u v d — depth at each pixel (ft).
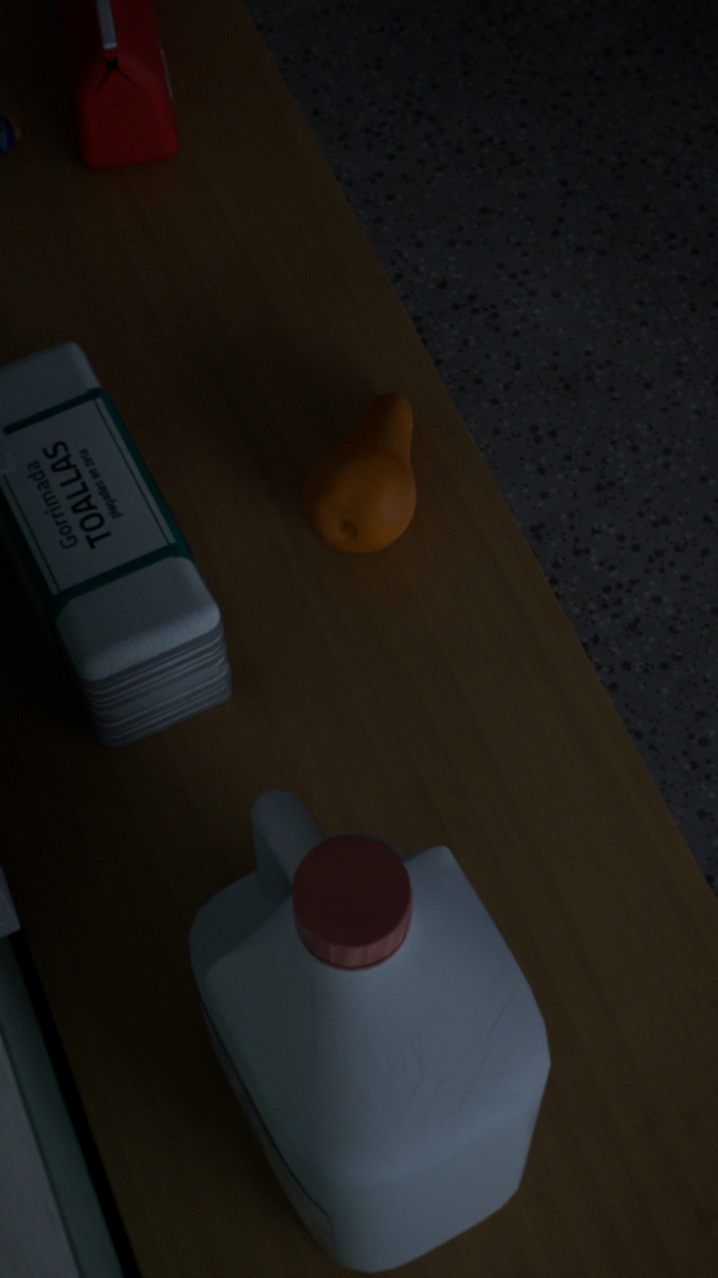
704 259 8.081
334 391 4.026
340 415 3.998
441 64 8.637
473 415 7.749
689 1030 3.370
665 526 7.480
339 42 8.718
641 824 3.553
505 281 8.059
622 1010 3.391
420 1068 2.593
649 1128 3.293
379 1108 2.583
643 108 8.480
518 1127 2.730
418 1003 2.597
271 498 3.908
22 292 4.172
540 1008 3.397
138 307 4.144
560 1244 3.208
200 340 4.098
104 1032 3.400
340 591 3.802
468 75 8.601
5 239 4.242
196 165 4.325
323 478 3.693
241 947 2.682
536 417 7.735
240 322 4.117
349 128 8.477
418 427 3.978
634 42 8.664
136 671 3.403
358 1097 2.581
